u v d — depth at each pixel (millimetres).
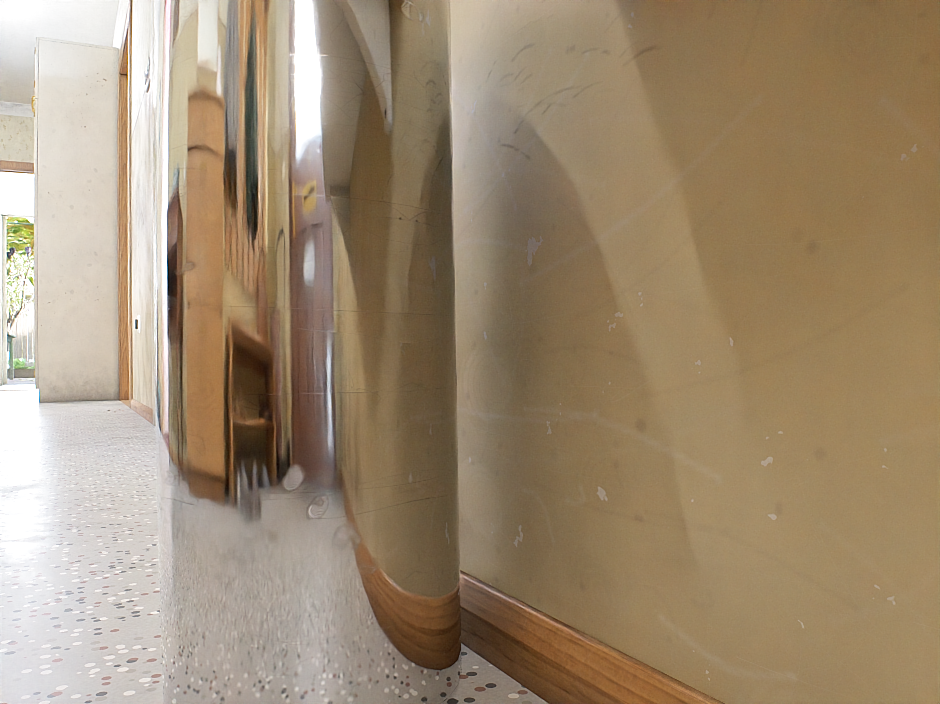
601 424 443
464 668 529
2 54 5681
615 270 430
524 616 505
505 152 535
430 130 468
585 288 455
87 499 1214
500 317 544
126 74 4586
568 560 473
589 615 454
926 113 270
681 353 384
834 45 303
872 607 291
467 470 592
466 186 588
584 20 452
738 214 350
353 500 424
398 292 443
